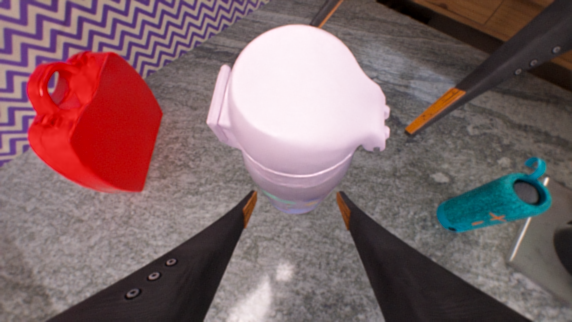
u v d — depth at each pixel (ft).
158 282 0.209
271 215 1.674
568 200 1.672
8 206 1.703
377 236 0.292
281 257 1.548
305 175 0.282
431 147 1.927
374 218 1.664
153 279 0.212
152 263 0.239
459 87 0.440
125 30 1.903
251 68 0.246
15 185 1.776
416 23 2.660
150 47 2.136
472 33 4.125
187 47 2.414
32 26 1.501
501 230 1.626
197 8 2.237
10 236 1.608
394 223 1.648
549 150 1.914
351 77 0.258
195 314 0.214
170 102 2.141
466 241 1.593
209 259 0.254
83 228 1.633
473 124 2.030
